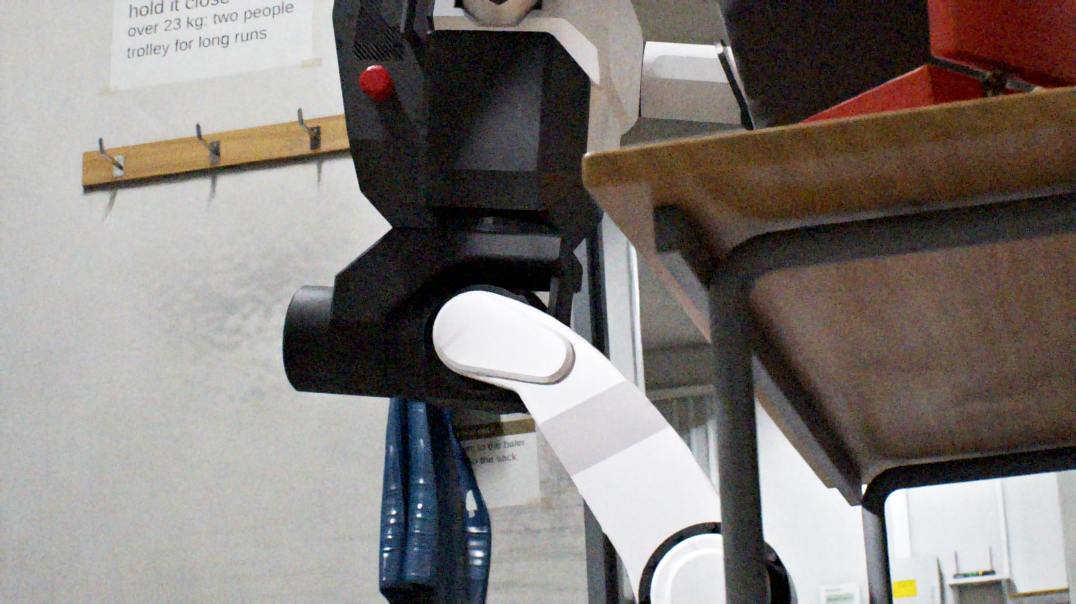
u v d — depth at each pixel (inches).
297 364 79.69
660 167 44.12
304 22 148.24
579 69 78.90
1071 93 41.82
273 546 135.40
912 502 386.05
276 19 149.06
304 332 79.50
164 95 149.87
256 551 135.65
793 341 58.61
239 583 135.24
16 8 156.75
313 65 146.84
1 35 156.34
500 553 130.49
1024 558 375.70
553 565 129.16
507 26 78.76
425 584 125.67
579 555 128.86
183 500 138.53
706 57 90.00
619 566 132.46
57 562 139.85
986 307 55.92
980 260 51.34
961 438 74.21
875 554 77.05
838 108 47.97
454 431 132.86
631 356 259.41
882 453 76.22
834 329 57.48
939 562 380.52
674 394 406.51
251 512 136.71
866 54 65.94
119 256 146.49
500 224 79.05
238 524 136.70
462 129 78.67
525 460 132.08
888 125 42.84
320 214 142.65
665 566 71.75
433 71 79.32
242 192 145.14
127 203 147.77
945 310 56.02
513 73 78.49
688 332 400.50
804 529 390.82
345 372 79.28
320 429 137.22
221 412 139.88
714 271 49.91
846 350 59.98
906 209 46.94
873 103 46.97
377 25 81.94
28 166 151.51
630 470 74.77
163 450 140.26
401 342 78.35
